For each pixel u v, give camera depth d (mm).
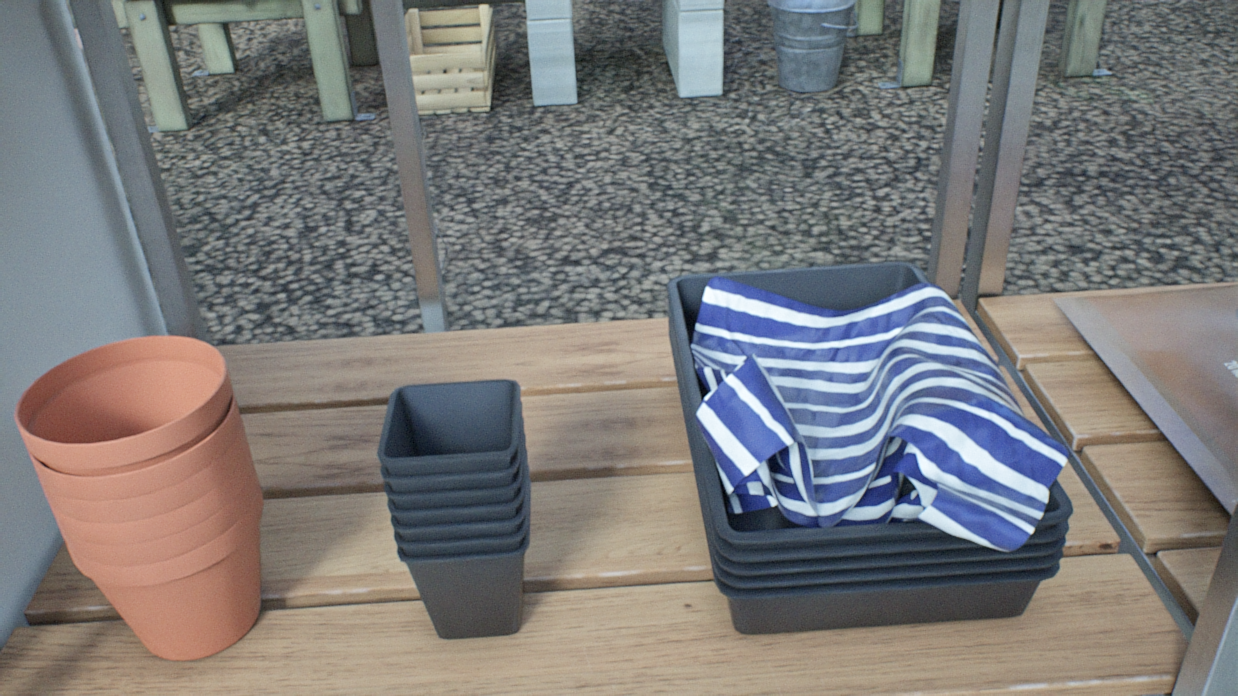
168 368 769
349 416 1041
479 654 775
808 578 731
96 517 682
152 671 776
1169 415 930
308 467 974
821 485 828
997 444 751
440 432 769
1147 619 773
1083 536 849
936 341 903
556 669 760
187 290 1148
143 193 1078
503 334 1160
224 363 725
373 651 782
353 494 938
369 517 911
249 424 1037
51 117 967
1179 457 927
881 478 824
